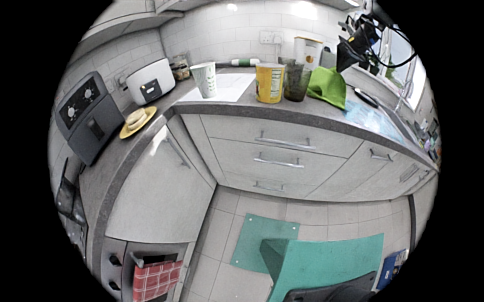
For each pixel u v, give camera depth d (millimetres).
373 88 437
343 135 289
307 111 269
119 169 182
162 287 164
